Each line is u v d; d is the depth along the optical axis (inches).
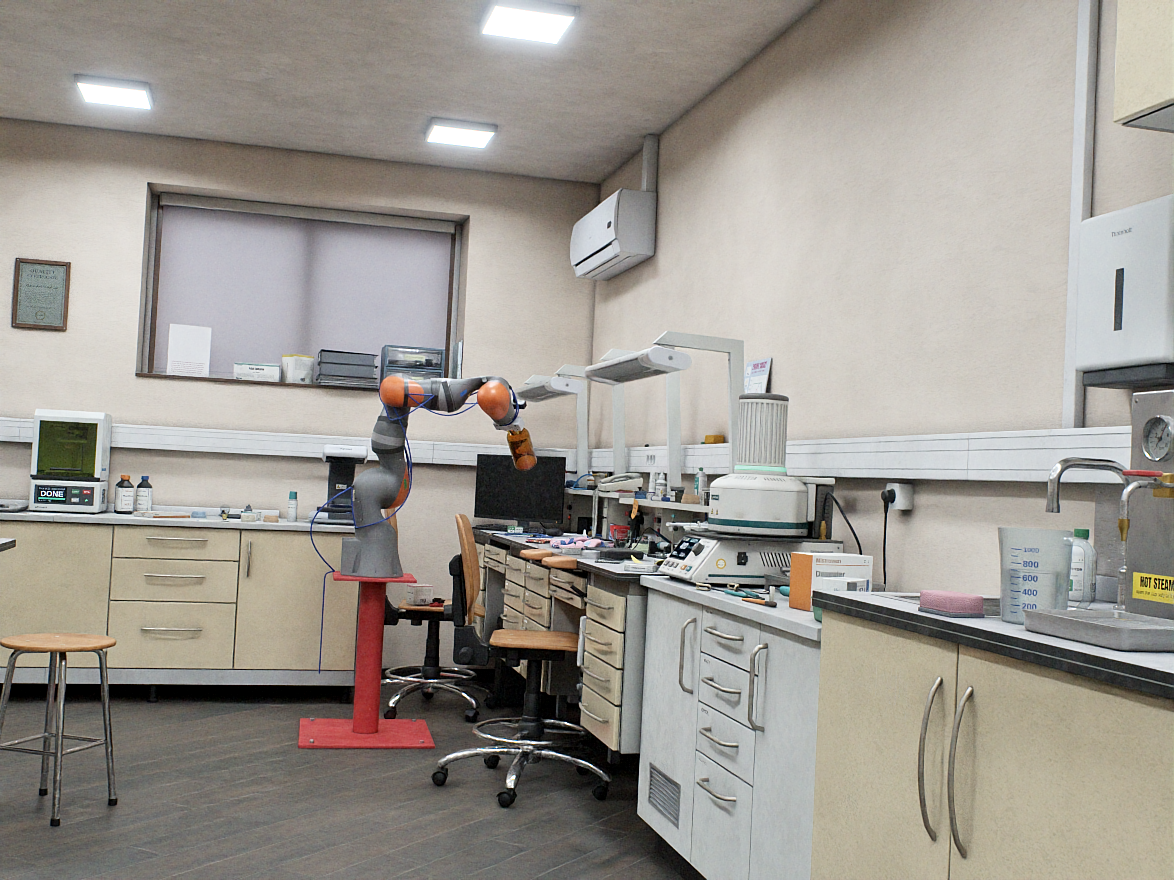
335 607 228.87
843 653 92.93
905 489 132.01
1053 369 109.84
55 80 213.74
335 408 254.10
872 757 87.73
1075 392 105.25
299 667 227.09
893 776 84.73
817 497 142.70
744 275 183.38
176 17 180.32
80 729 197.08
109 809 153.31
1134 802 61.65
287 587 226.78
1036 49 115.06
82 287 242.36
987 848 73.58
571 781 179.24
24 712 207.80
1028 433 108.88
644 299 232.12
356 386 253.69
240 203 257.86
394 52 190.72
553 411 265.53
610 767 187.98
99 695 225.77
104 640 154.26
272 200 257.10
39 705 214.17
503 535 226.40
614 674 149.87
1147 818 60.70
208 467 247.70
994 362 118.85
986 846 73.69
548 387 224.56
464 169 261.56
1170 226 90.10
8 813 149.48
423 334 268.08
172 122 236.70
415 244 267.96
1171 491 71.32
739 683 119.11
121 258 244.24
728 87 194.52
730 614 122.36
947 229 128.55
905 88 138.95
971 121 125.23
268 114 228.02
